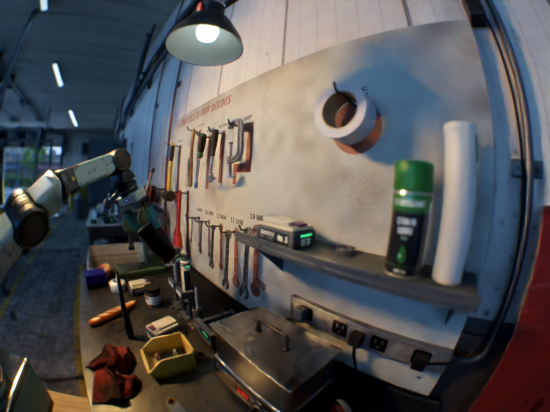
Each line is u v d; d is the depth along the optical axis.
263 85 0.659
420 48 0.329
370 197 0.429
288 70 0.583
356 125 0.369
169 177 1.120
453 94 0.299
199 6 0.354
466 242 0.240
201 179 0.948
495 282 0.265
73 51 2.149
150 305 0.763
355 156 0.452
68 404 0.235
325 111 0.429
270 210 0.635
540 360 0.112
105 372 0.355
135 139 2.650
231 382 0.415
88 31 1.839
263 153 0.656
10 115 3.382
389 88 0.389
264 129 0.653
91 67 2.873
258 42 0.737
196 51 0.442
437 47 0.304
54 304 1.413
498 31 0.216
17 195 0.234
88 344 0.432
